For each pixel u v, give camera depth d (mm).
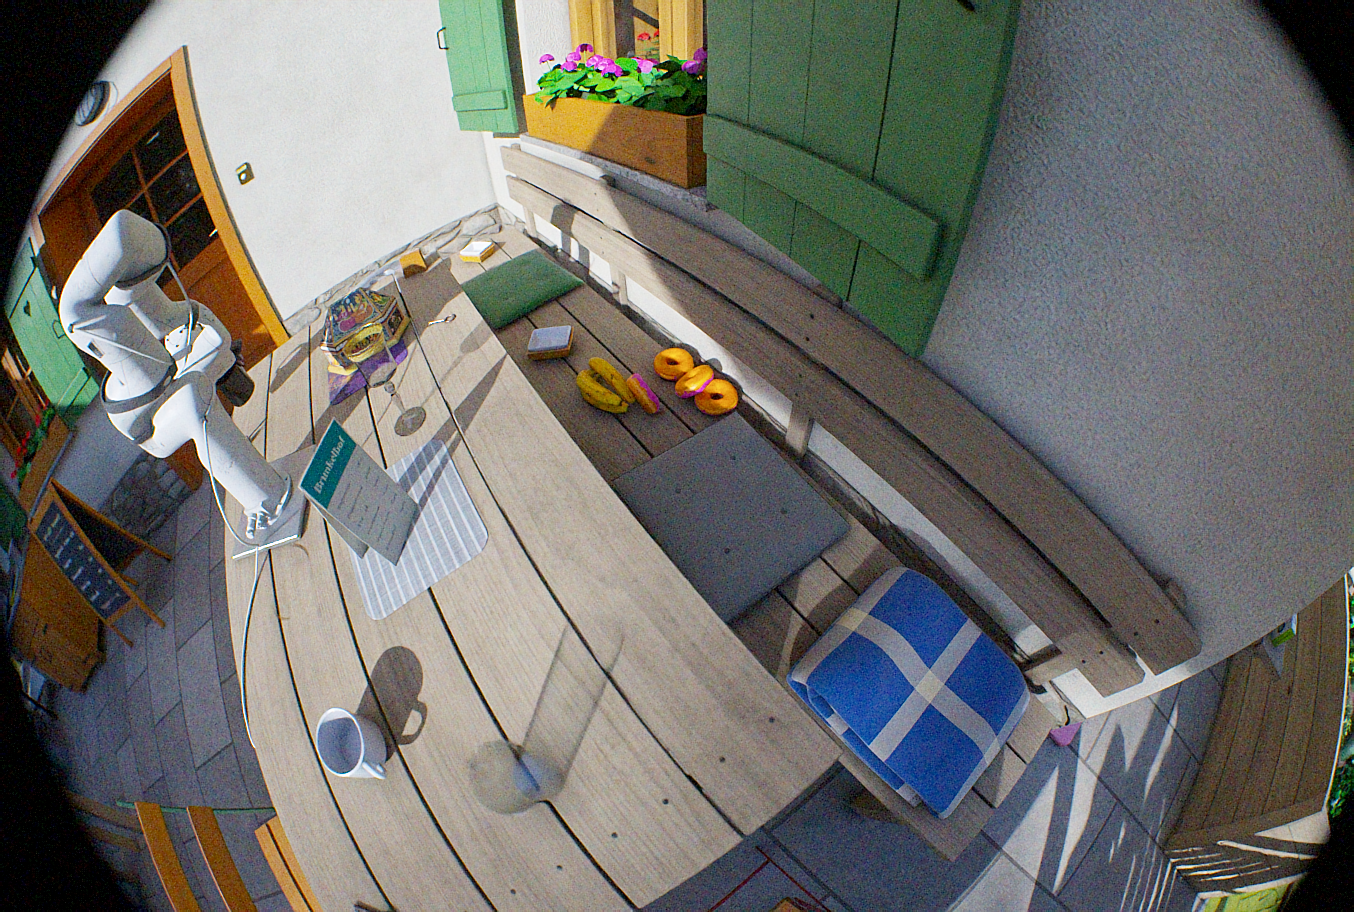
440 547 583
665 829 394
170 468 1282
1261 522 265
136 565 1136
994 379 587
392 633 506
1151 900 486
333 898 260
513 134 1424
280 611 498
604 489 645
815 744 450
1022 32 258
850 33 326
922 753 599
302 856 284
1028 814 868
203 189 808
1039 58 267
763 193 609
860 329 700
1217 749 714
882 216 427
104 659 704
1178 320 307
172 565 1199
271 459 673
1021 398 562
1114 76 210
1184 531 389
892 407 725
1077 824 803
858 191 437
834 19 327
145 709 714
